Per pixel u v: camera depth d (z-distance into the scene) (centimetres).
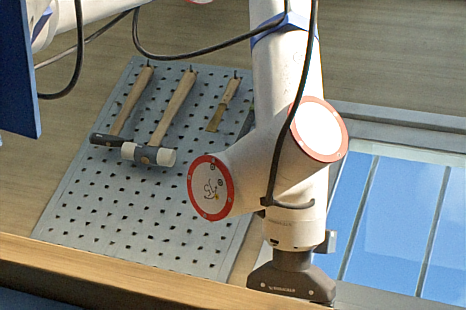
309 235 107.8
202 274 178.2
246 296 89.9
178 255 182.6
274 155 91.4
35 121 82.0
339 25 221.9
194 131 205.4
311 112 92.1
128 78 222.6
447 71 203.6
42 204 202.5
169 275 93.6
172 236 186.2
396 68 207.7
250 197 98.9
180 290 92.1
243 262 180.1
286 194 103.9
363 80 207.3
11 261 99.5
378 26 218.6
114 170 202.5
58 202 199.5
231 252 180.3
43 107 224.7
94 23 243.5
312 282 110.3
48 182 206.7
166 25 236.3
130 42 234.7
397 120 195.5
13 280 102.6
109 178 201.1
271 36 97.7
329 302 111.2
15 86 79.0
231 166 98.5
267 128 93.4
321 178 106.3
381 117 196.8
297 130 90.1
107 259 96.8
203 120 207.2
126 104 210.1
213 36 229.2
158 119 210.6
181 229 186.9
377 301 167.8
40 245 100.1
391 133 194.9
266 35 98.2
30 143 216.8
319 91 95.4
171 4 241.9
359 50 214.3
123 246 187.2
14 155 215.2
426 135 192.4
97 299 97.6
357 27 220.0
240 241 181.6
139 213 192.3
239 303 89.5
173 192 194.3
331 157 90.9
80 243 190.2
